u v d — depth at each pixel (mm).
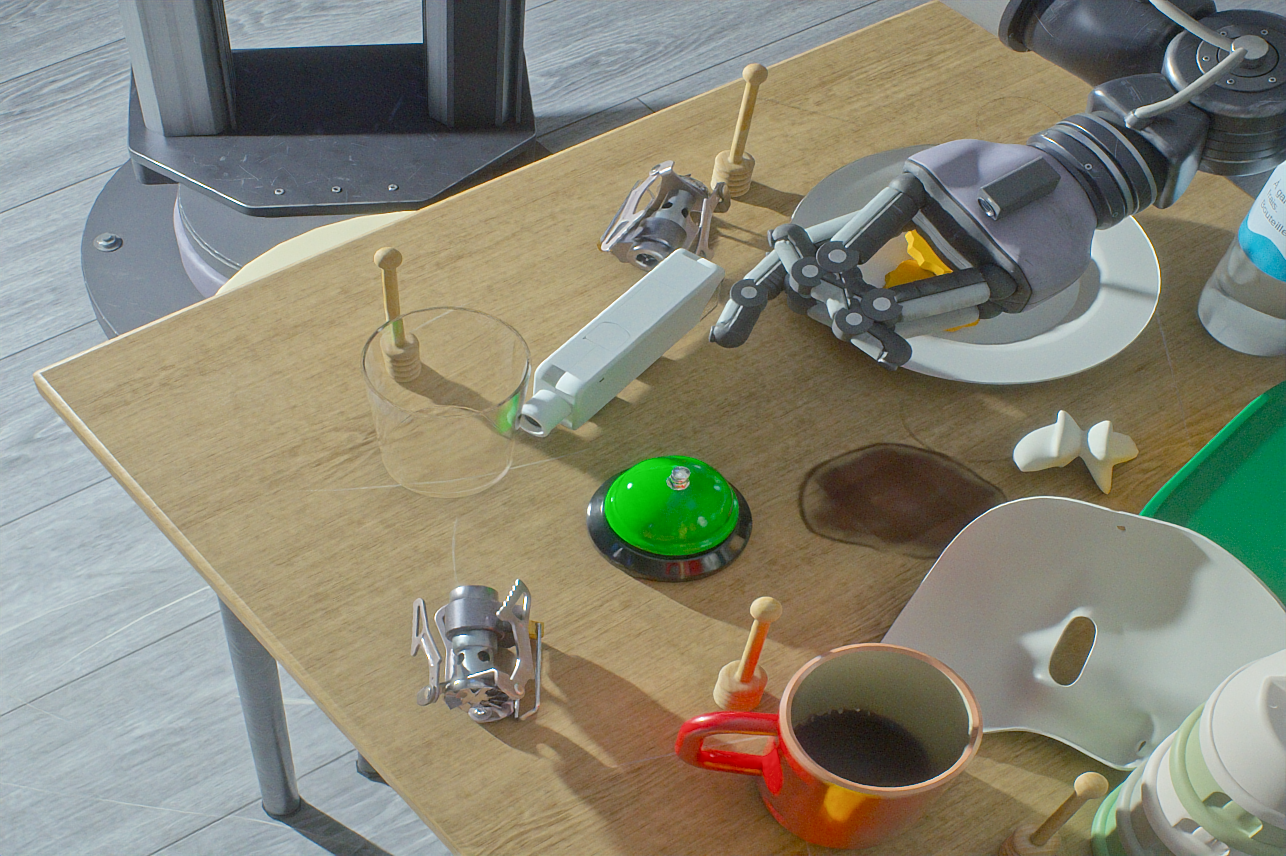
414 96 1865
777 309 1009
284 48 1893
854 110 1102
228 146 1809
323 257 1009
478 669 839
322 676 863
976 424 973
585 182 1054
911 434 967
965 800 848
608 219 1039
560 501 928
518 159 1880
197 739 1608
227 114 1808
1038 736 870
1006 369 975
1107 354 985
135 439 932
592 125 2069
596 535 908
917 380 988
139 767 1588
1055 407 984
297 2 2154
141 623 1670
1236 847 724
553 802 834
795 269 837
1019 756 863
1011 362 979
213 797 1577
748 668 833
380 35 2131
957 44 1143
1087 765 863
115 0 2137
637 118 2080
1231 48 839
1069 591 871
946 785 767
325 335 978
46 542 1711
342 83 1869
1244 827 721
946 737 810
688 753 804
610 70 2122
